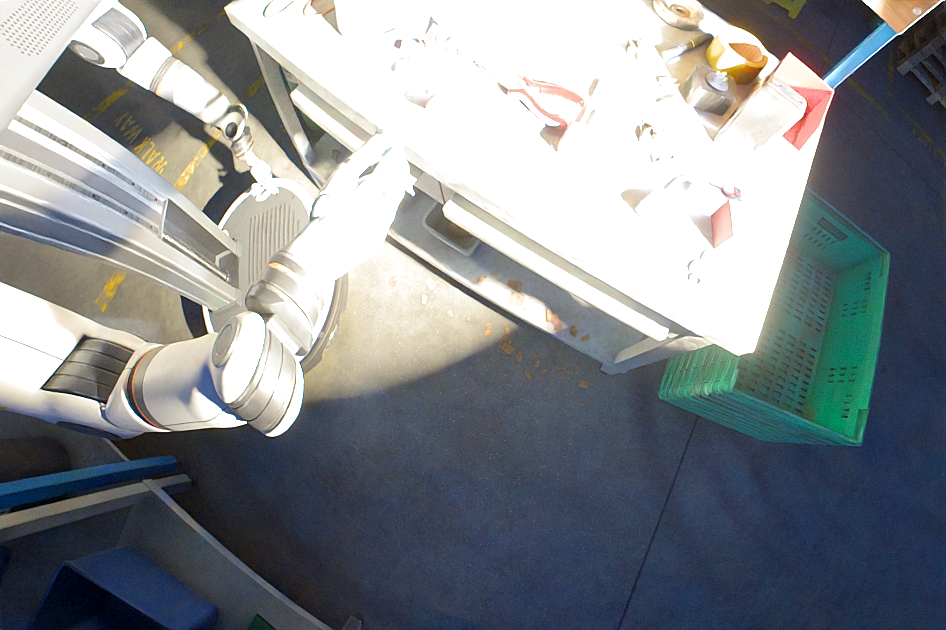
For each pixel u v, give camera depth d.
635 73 0.524
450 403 0.872
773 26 2.282
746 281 0.517
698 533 1.120
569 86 0.459
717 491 1.203
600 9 0.527
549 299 0.930
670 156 0.512
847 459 1.529
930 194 2.672
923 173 2.722
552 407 1.026
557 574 0.860
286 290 0.134
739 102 0.622
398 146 0.240
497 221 0.455
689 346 0.621
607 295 0.510
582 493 0.988
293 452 0.522
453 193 0.437
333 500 0.562
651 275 0.448
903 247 2.220
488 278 0.859
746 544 1.187
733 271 0.510
